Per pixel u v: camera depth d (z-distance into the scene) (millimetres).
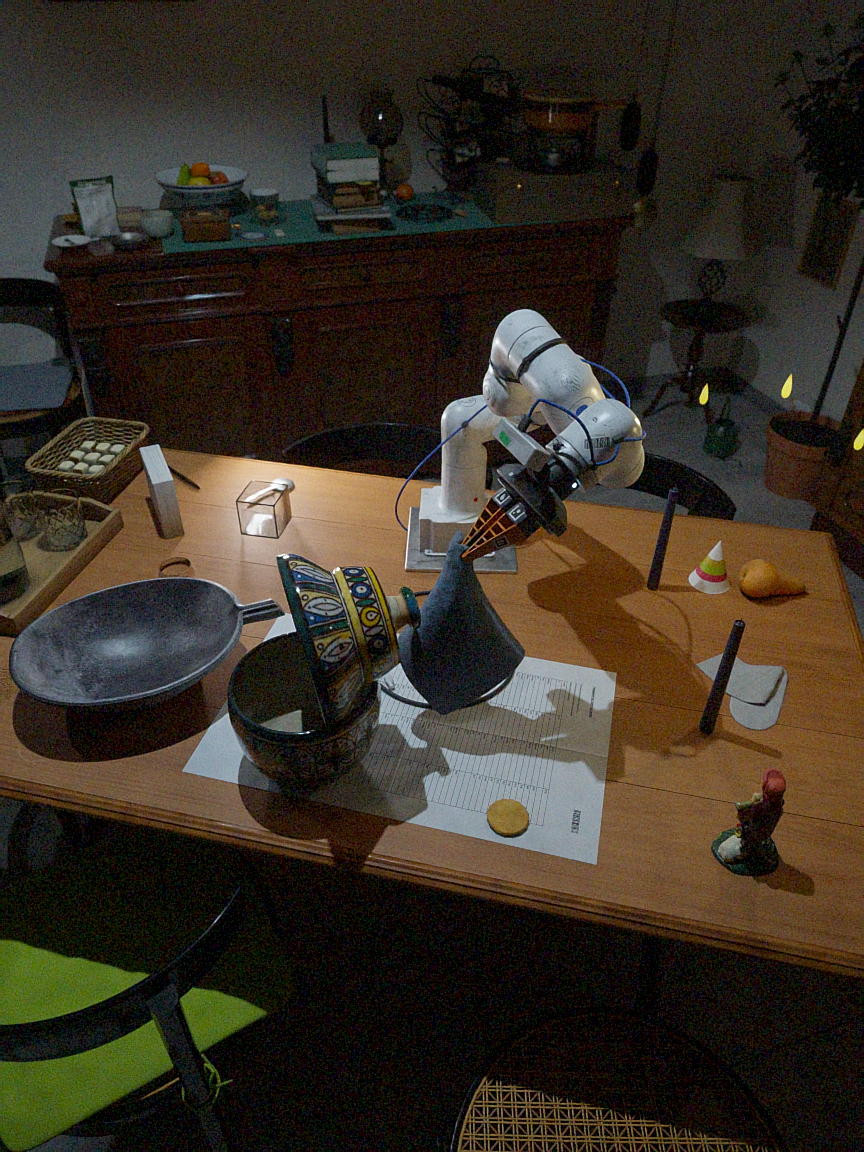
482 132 2946
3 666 1261
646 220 3167
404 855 1006
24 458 3138
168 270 2431
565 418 1043
